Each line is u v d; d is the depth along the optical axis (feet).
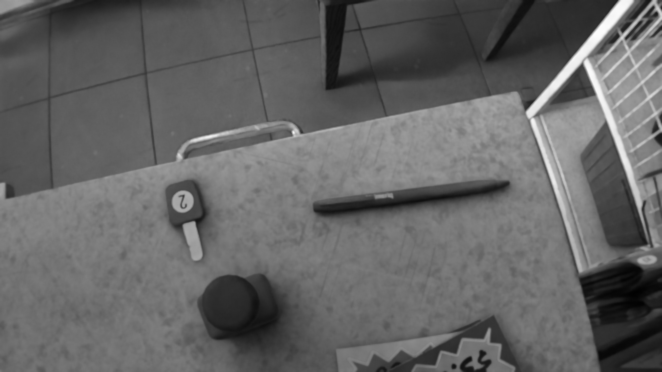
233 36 4.710
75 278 1.124
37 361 1.053
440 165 1.238
